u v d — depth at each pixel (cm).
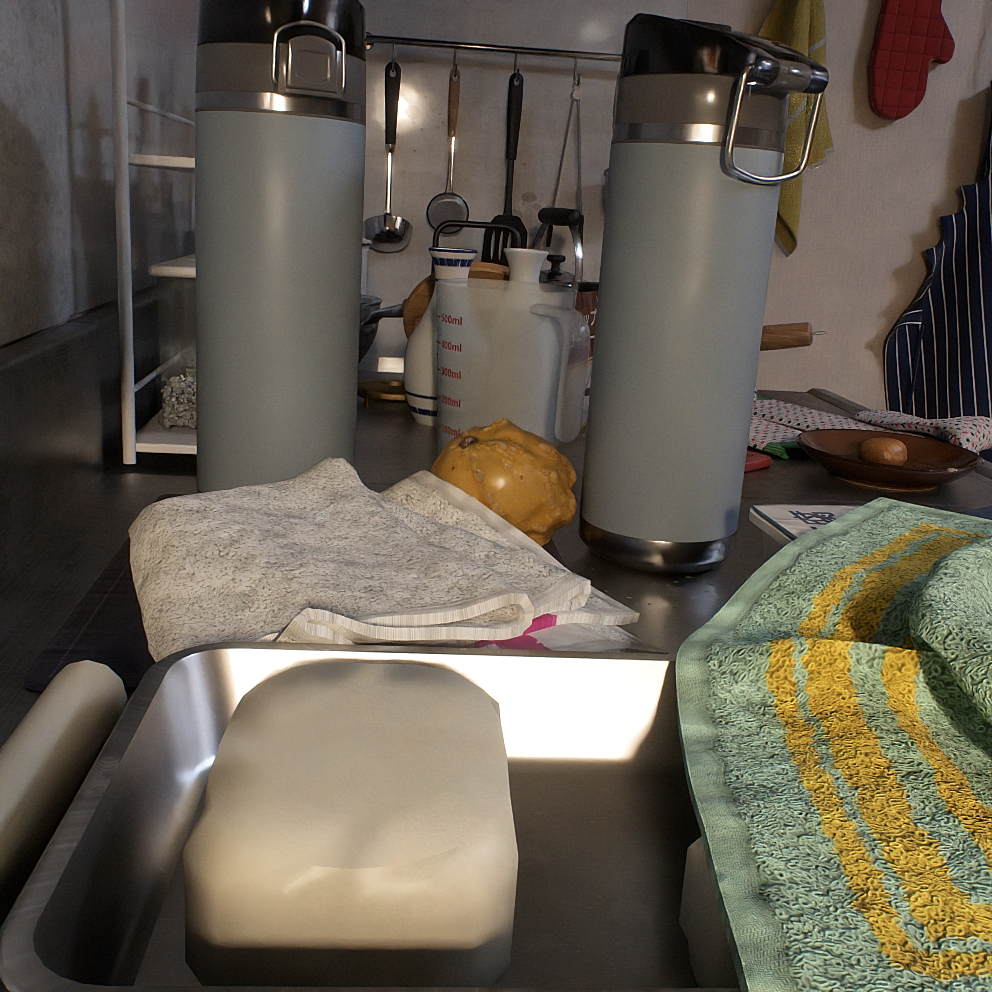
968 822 24.9
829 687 31.3
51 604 44.5
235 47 47.2
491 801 23.7
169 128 88.3
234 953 21.4
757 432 85.8
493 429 52.9
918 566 39.5
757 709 31.1
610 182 50.3
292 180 48.5
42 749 28.9
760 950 20.1
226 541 42.5
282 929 21.3
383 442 77.8
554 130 179.9
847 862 23.2
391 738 26.1
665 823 31.1
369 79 175.3
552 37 176.0
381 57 174.6
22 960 19.2
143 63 78.5
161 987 18.8
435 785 24.2
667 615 47.6
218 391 51.5
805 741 29.2
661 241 48.1
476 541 46.1
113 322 66.3
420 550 42.4
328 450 52.9
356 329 53.4
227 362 50.8
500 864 22.3
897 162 186.6
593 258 186.1
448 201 175.0
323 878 21.2
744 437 52.0
